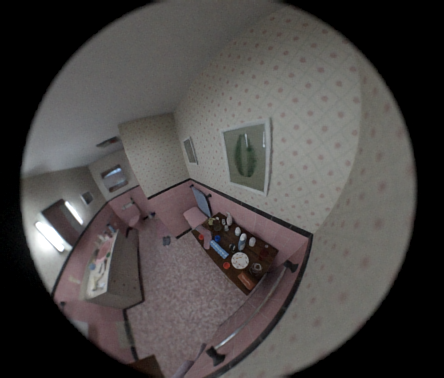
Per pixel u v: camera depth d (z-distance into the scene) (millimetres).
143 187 1127
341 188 187
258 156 462
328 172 220
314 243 279
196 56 230
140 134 877
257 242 727
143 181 1107
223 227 968
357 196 94
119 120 571
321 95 113
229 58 222
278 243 598
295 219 428
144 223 2358
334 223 183
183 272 1144
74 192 532
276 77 182
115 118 494
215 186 1028
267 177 464
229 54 202
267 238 686
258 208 652
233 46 154
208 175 1043
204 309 632
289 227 468
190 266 1244
